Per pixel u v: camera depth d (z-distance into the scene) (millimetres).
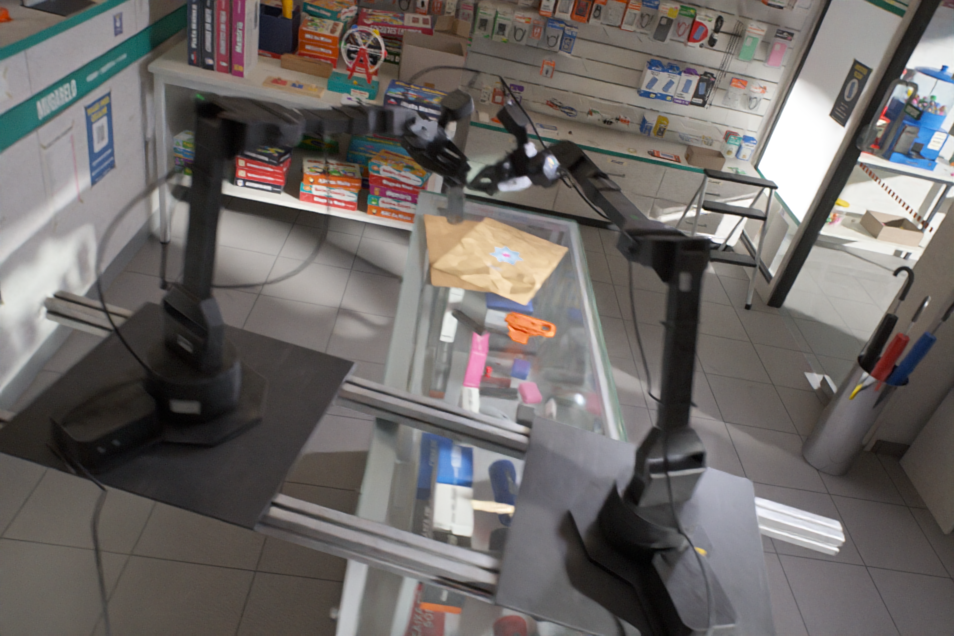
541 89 4339
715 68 4295
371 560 980
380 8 4086
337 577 2115
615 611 959
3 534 1999
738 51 4159
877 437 3144
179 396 1025
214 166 908
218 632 1908
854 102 3646
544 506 1081
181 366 1038
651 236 953
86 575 1955
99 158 2674
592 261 4103
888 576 2598
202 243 957
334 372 1224
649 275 4111
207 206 932
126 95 2813
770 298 4095
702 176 4256
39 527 2039
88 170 2606
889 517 2859
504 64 4259
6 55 1975
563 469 1153
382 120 1133
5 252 2165
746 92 4363
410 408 1201
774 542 2613
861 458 3134
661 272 959
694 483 1022
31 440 979
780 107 4386
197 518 2175
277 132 925
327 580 2100
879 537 2754
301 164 3555
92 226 2719
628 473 1057
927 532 2836
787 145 4259
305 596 2045
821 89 3988
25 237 2261
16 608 1846
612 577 1003
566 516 1074
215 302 1007
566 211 4372
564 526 1058
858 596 2490
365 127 1094
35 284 2373
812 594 2454
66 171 2444
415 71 3248
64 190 2454
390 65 3537
